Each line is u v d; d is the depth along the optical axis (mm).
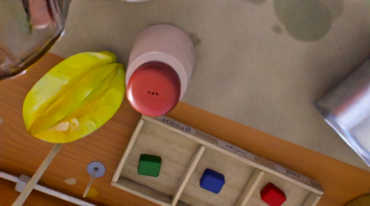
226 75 402
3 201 406
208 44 392
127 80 319
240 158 408
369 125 331
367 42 390
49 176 441
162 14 383
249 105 412
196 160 409
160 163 415
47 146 429
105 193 448
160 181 437
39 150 431
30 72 402
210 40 391
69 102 344
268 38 390
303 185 418
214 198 443
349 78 362
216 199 444
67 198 434
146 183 438
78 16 384
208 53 395
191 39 390
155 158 420
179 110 415
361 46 392
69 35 390
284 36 389
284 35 389
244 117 417
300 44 391
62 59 398
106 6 380
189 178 417
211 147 404
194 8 381
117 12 382
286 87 406
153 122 396
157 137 420
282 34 388
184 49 347
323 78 402
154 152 425
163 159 428
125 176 435
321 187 444
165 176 435
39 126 362
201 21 385
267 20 384
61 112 345
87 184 444
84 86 343
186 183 419
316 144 426
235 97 410
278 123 419
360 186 443
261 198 429
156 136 419
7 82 406
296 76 402
